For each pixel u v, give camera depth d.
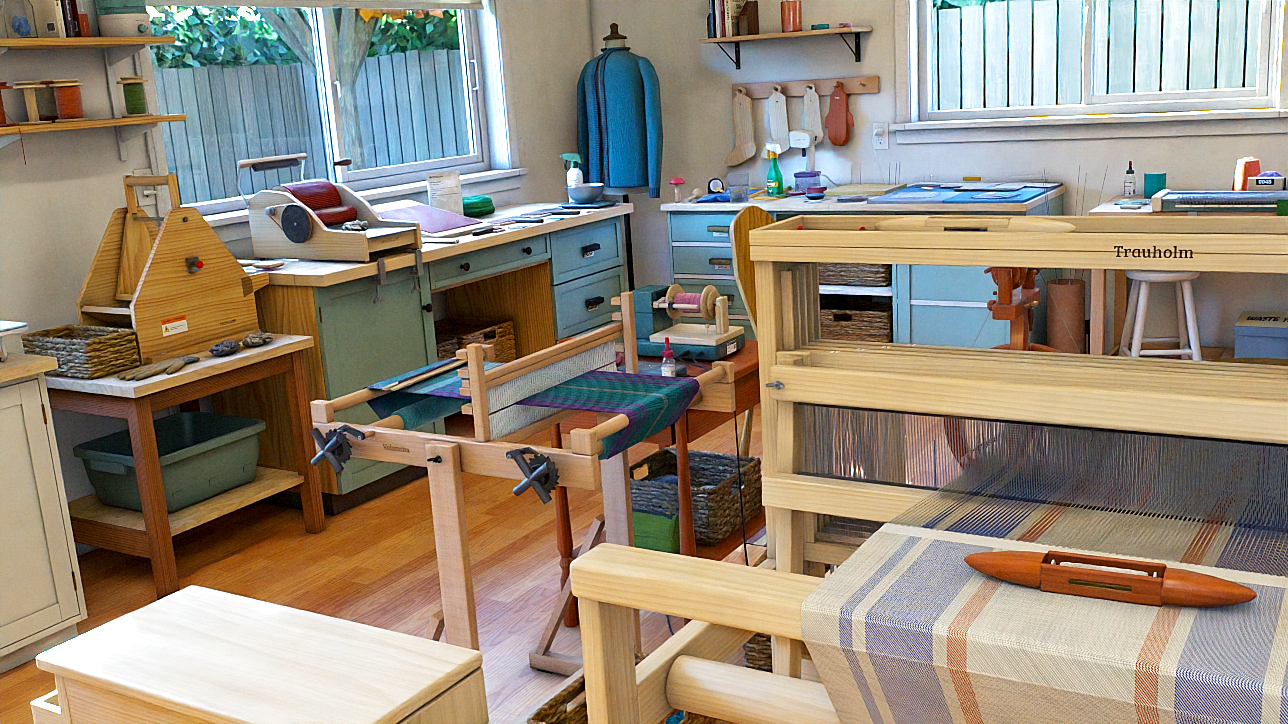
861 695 1.338
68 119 3.532
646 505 3.145
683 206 5.291
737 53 5.678
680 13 5.785
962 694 1.248
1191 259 1.490
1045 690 1.178
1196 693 1.098
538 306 4.974
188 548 3.838
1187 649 1.135
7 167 3.575
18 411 3.020
